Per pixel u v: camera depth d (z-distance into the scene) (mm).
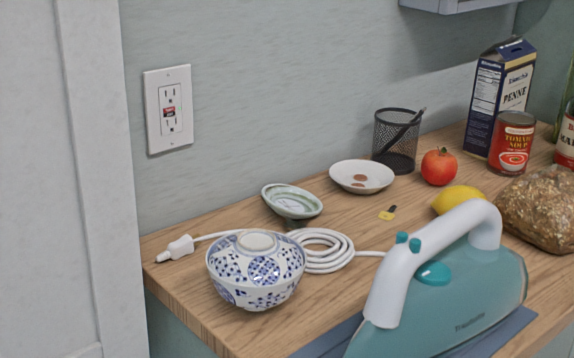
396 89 1144
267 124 959
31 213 618
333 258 806
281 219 926
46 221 632
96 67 599
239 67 883
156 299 828
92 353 723
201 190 919
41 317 669
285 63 938
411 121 1057
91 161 632
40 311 665
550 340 740
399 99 1161
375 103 1118
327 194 1003
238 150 939
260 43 892
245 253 698
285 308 738
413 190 1025
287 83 956
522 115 1091
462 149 1186
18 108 571
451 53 1219
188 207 914
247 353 667
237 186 965
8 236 610
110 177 654
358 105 1088
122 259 703
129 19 746
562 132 1083
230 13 839
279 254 703
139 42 765
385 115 1150
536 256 856
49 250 646
